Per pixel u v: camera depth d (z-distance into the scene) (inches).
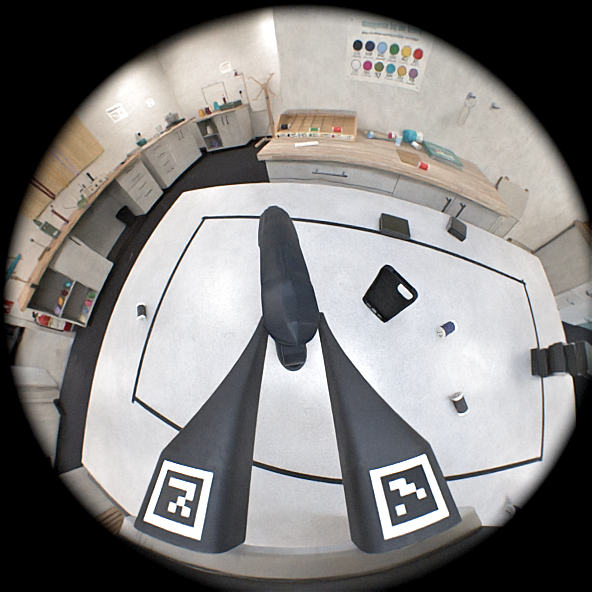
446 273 16.24
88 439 10.44
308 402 12.96
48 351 48.57
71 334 48.88
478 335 13.40
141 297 17.73
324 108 26.60
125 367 14.41
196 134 94.65
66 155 26.66
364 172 25.76
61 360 46.10
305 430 12.10
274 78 57.28
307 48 14.29
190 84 55.25
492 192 20.33
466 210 23.98
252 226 19.97
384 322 14.58
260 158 25.71
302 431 12.08
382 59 13.73
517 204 26.14
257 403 2.66
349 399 2.05
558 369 7.30
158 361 14.64
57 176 27.03
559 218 20.64
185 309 16.58
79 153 31.42
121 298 18.08
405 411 11.91
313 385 13.44
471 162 25.49
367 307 15.49
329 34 11.48
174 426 12.17
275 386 13.57
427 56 10.63
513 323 13.19
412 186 24.96
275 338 3.48
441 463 9.42
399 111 22.62
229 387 2.28
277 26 10.64
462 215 25.44
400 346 14.00
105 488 8.13
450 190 21.33
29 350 49.76
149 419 12.30
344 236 18.51
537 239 30.86
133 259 64.12
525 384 10.33
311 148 24.41
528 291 14.39
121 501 7.82
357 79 18.65
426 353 13.51
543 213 23.24
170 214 23.53
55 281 37.87
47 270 33.44
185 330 15.73
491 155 21.07
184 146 77.72
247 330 15.41
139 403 12.89
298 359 5.83
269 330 3.56
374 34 10.08
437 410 11.49
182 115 75.34
